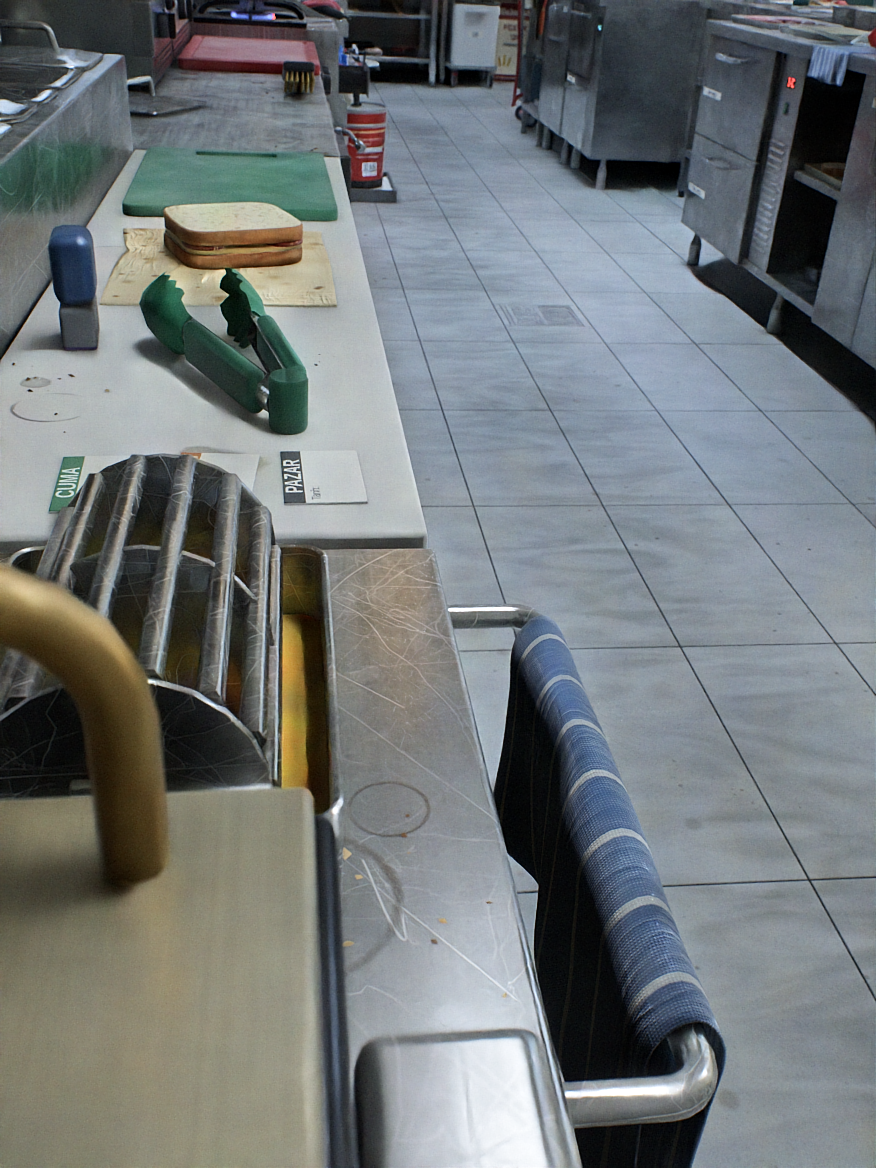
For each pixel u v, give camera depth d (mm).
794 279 3820
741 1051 1355
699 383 3415
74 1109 132
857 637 2187
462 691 469
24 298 870
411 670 480
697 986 357
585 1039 424
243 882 164
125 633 381
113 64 1356
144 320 876
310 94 2064
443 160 6499
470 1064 183
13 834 171
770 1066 1340
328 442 688
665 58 5685
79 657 144
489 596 2251
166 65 2143
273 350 737
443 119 7888
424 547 596
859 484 2821
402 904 365
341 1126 142
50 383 749
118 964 151
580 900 421
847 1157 1246
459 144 7010
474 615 550
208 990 148
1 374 758
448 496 2642
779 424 3151
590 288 4285
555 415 3127
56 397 728
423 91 9166
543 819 496
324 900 173
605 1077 389
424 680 474
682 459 2903
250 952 153
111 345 821
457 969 343
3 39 1885
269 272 1007
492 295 4136
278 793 181
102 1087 135
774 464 2904
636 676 2031
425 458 2826
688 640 2146
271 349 737
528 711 515
